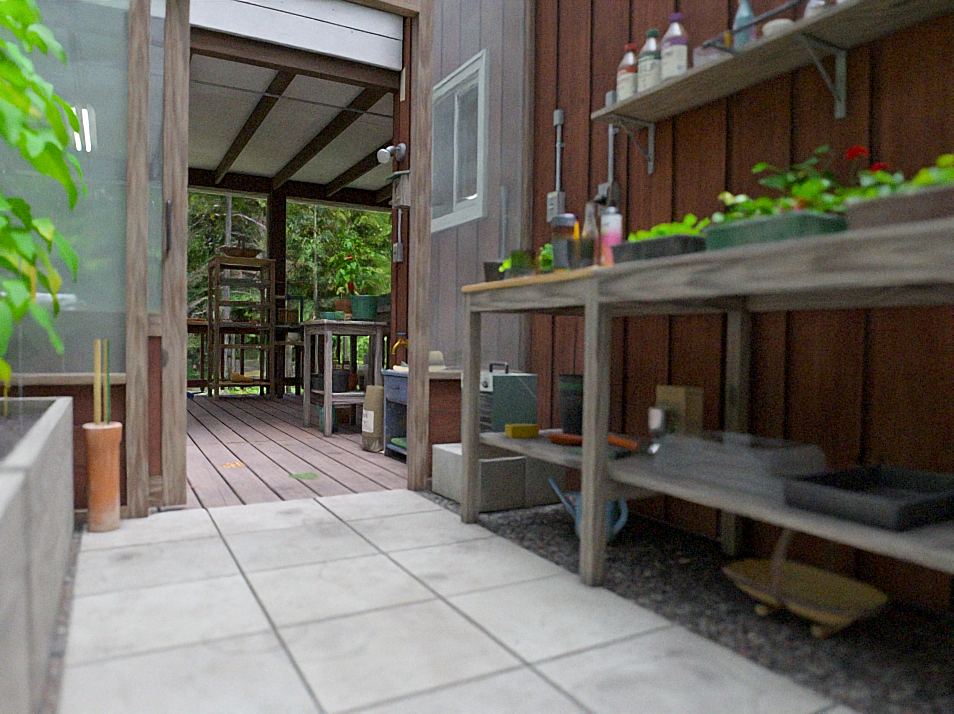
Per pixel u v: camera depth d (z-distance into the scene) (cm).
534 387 254.0
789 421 183.3
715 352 204.6
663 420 188.6
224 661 123.4
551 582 168.2
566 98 270.6
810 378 176.6
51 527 130.5
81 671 117.8
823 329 173.2
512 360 307.5
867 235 103.4
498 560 185.0
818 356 174.5
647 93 200.6
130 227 215.9
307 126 555.0
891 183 105.8
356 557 186.3
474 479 221.7
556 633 138.3
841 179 168.5
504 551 193.1
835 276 108.5
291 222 2417.9
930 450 150.0
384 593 159.0
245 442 392.0
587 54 258.5
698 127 209.9
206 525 213.9
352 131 567.3
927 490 135.7
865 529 112.4
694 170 211.5
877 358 160.8
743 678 119.7
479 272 334.5
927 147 150.0
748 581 145.5
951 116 145.4
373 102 458.5
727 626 142.8
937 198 96.9
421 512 237.1
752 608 152.7
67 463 181.1
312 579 167.4
